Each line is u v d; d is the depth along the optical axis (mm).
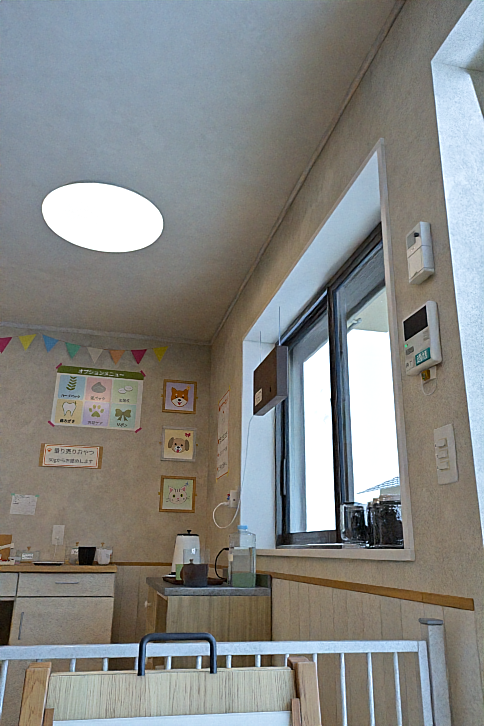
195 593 2265
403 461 1380
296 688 827
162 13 1691
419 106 1477
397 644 1117
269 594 2326
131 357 4149
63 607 3068
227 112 2063
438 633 1135
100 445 3917
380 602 1450
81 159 2326
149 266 3190
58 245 2988
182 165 2349
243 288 3368
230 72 1892
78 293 3544
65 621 3051
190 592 2262
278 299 2684
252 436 3060
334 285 2434
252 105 2028
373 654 1463
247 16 1695
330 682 1705
